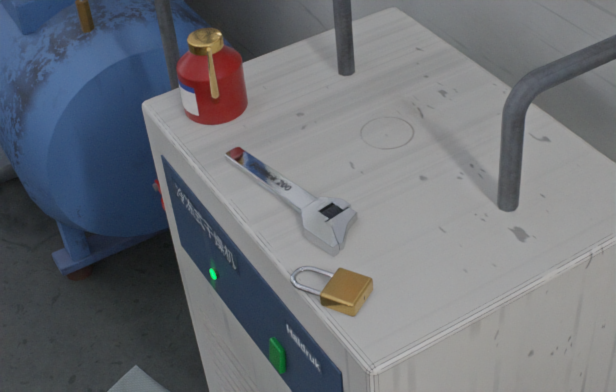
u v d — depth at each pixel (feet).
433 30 4.688
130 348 5.967
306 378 3.262
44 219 6.962
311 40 4.058
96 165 5.297
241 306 3.640
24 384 5.799
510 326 2.975
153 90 5.249
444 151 3.432
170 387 5.711
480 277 2.956
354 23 4.136
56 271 6.539
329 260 3.066
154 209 5.686
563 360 3.297
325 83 3.809
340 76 3.838
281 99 3.750
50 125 5.150
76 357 5.940
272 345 3.391
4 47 5.554
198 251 3.894
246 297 3.523
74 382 5.788
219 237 3.513
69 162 5.258
